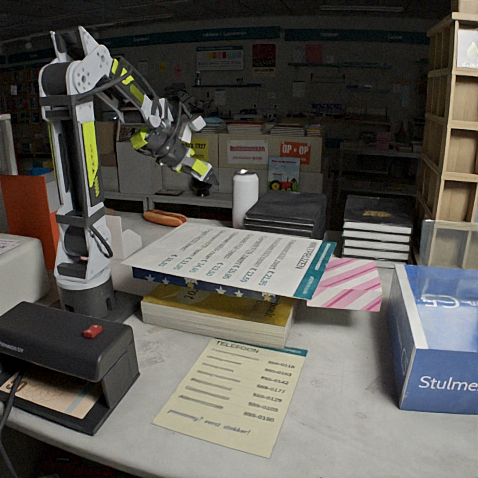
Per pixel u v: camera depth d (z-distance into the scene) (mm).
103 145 2952
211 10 5994
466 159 693
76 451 421
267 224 848
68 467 814
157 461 398
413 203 4913
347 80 6537
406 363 463
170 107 875
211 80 7186
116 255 904
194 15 6428
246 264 606
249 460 401
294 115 6341
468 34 604
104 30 7405
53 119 565
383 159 6792
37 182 777
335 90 6650
